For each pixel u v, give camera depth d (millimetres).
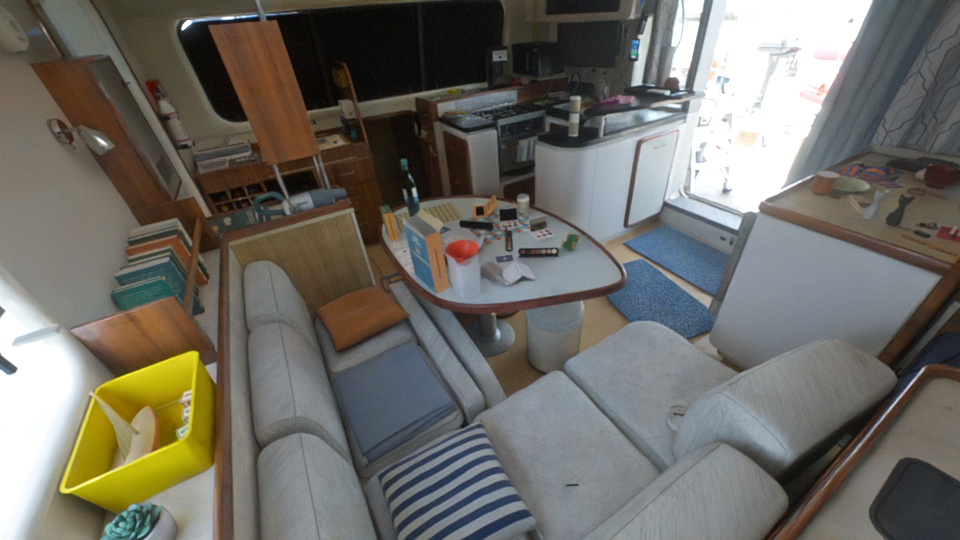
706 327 2233
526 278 1597
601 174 2636
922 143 1819
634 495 1127
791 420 851
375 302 1782
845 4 4454
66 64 1112
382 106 3270
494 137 3026
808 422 848
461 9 3085
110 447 774
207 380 895
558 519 1080
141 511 636
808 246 1464
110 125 1222
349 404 1432
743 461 808
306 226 1729
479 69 3552
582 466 1202
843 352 1000
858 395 903
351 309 1780
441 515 1001
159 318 895
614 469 1187
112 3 2052
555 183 2614
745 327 1819
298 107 1477
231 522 688
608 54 3031
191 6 2223
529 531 1108
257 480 884
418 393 1442
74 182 1065
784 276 1580
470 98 3320
